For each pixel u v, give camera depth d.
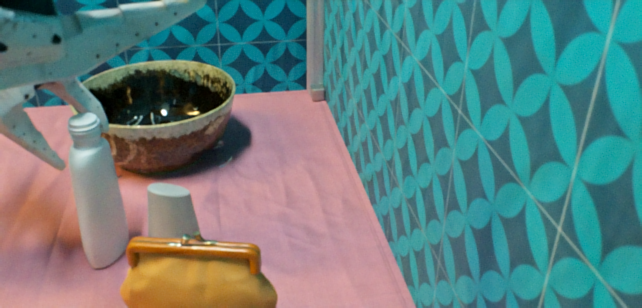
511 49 0.302
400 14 0.473
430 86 0.420
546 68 0.271
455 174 0.388
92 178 0.492
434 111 0.416
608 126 0.231
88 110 0.497
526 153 0.295
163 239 0.445
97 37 0.274
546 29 0.269
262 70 0.834
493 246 0.341
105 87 0.716
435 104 0.413
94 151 0.489
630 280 0.226
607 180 0.235
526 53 0.288
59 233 0.576
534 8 0.277
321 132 0.753
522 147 0.299
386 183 0.555
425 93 0.431
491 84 0.327
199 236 0.439
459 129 0.376
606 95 0.231
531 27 0.281
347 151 0.713
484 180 0.346
